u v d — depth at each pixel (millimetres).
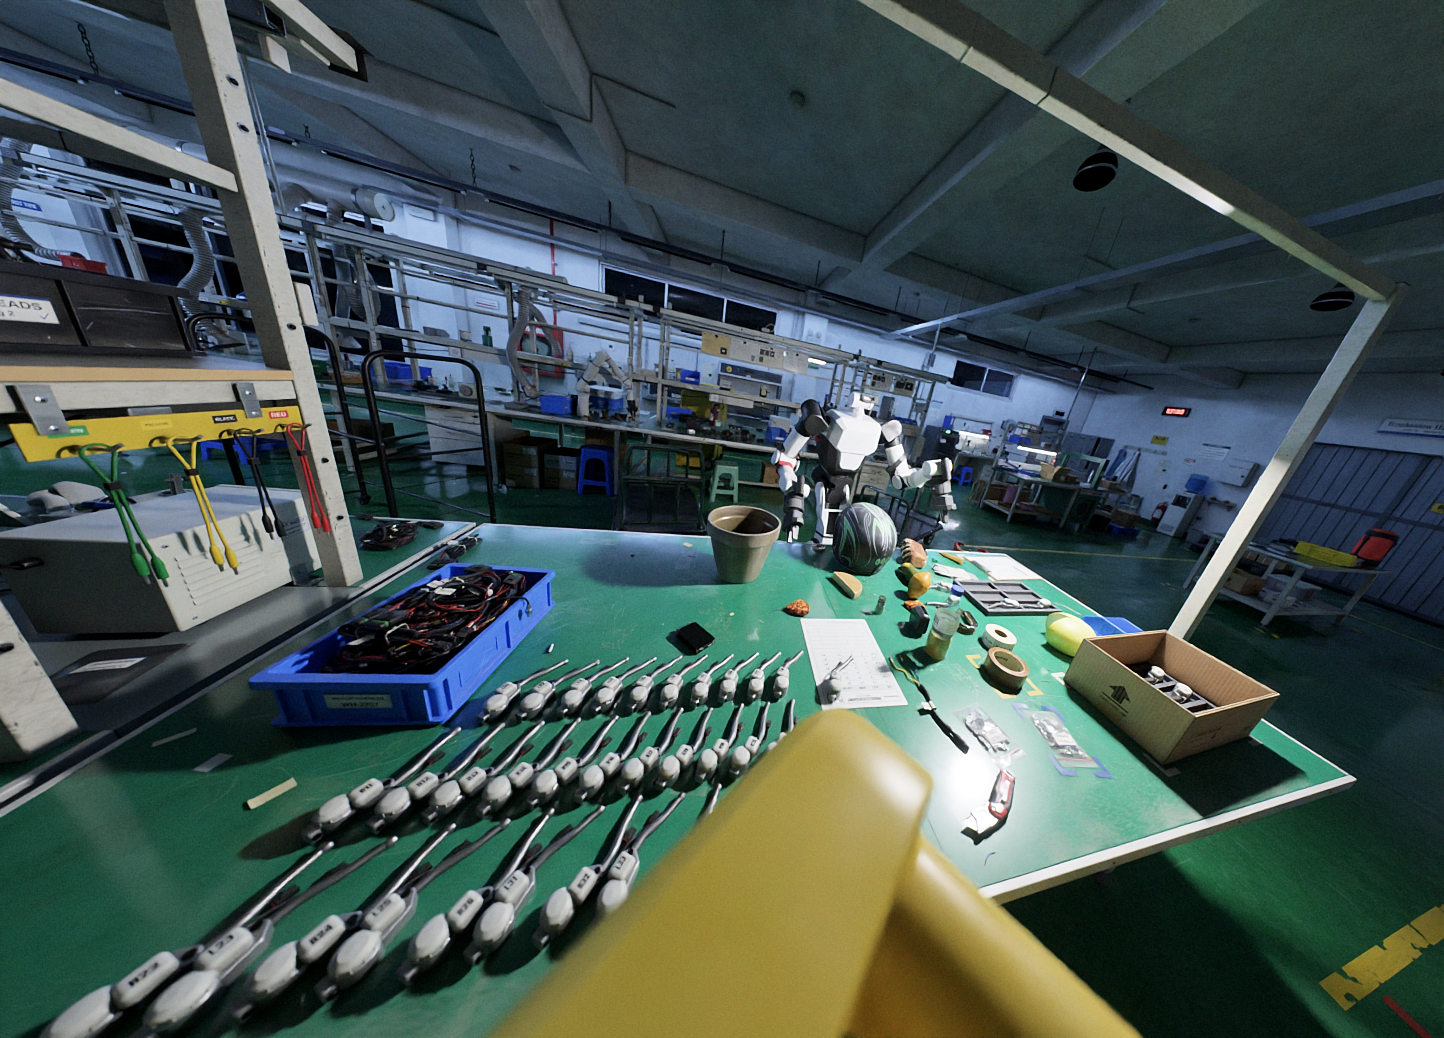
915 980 121
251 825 422
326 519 722
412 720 553
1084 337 5334
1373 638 3776
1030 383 8456
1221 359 5224
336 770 487
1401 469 5057
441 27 2347
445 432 2996
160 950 334
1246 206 624
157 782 442
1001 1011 114
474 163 4196
